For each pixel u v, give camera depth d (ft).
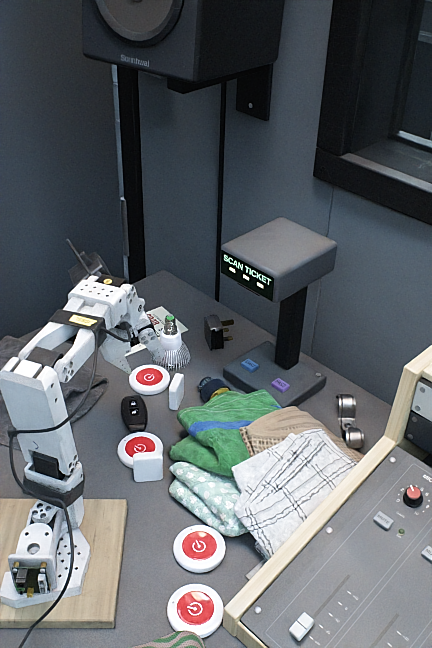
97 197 4.163
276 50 2.909
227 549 2.704
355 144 3.090
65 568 2.510
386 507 2.560
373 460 2.687
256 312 3.888
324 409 3.337
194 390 3.422
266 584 2.421
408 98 11.139
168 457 3.072
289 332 3.306
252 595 2.401
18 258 3.876
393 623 2.283
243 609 2.374
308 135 3.121
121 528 2.705
